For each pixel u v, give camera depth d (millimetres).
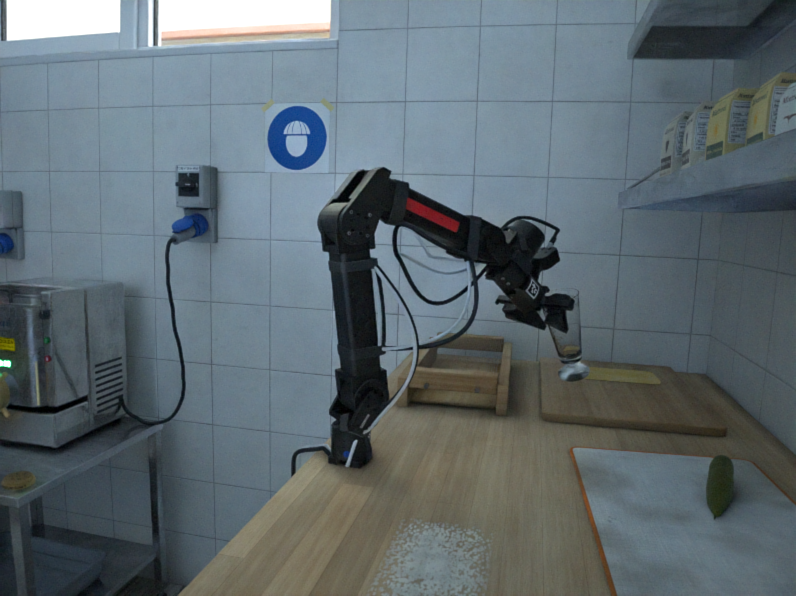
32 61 1920
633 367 1541
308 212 1773
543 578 635
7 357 1577
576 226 1616
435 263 1711
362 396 903
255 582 611
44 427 1593
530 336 1680
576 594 607
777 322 1145
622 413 1156
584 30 1548
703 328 1578
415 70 1655
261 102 1762
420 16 1634
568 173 1603
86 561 1771
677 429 1102
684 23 1263
